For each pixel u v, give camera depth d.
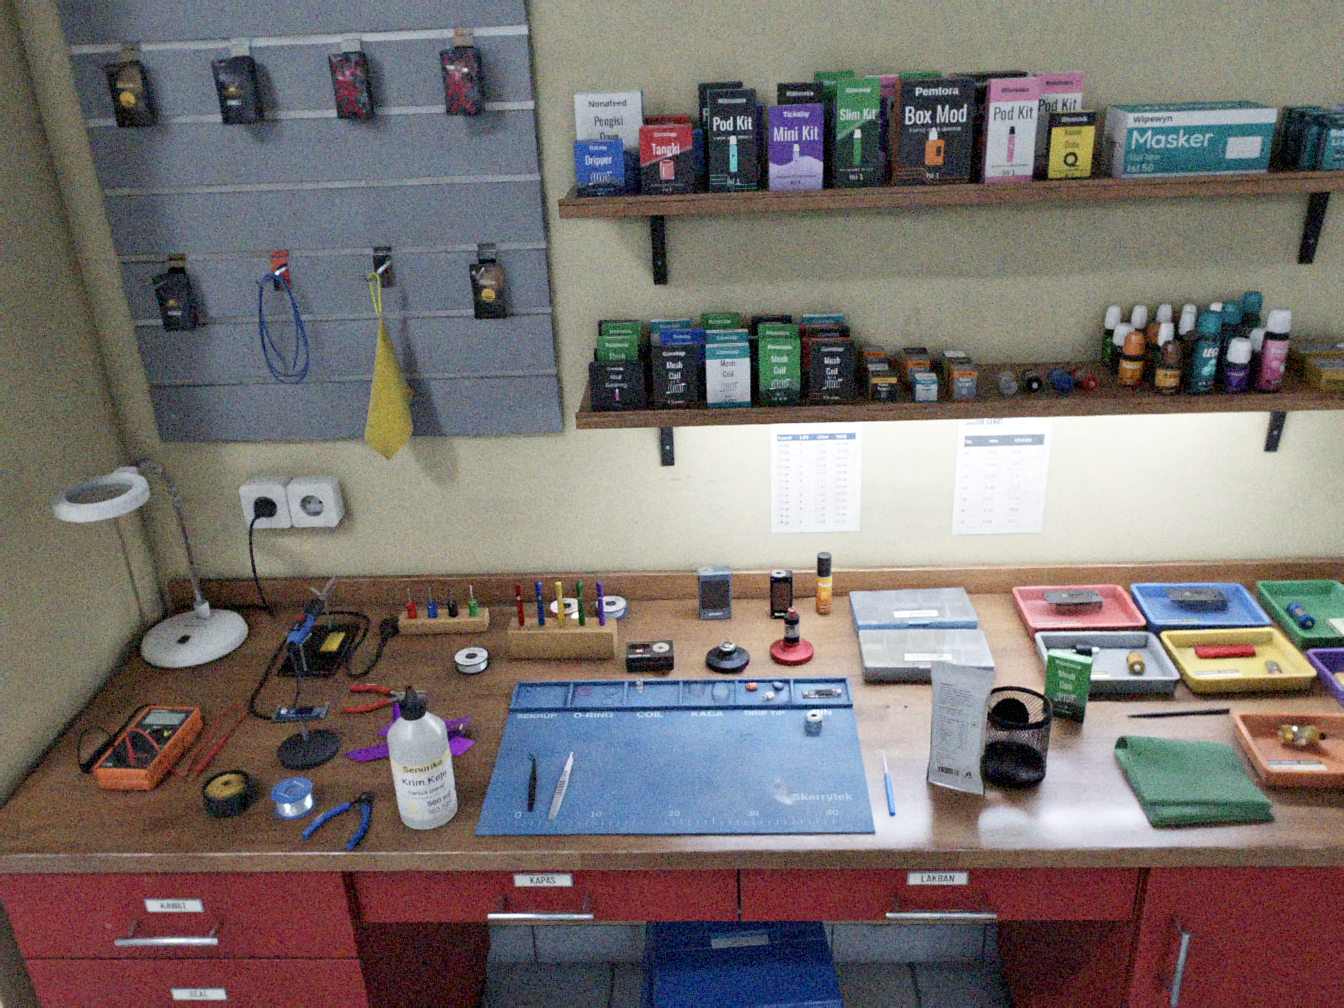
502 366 1.838
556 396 1.855
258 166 1.723
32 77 1.699
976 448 1.882
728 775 1.553
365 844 1.463
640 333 1.761
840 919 1.505
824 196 1.532
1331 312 1.769
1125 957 1.520
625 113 1.576
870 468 1.905
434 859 1.448
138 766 1.574
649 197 1.541
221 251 1.778
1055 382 1.681
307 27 1.639
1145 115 1.499
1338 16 1.598
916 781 1.530
